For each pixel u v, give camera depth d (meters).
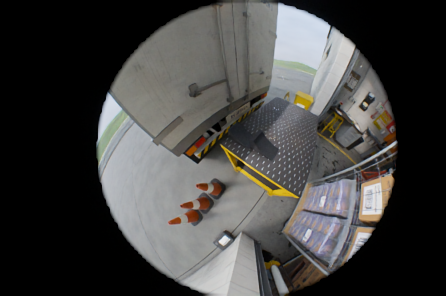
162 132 0.390
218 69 0.458
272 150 0.580
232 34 0.265
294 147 0.608
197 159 1.054
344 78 0.481
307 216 0.580
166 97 0.304
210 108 0.658
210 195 1.037
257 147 0.546
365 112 0.649
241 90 0.825
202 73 0.392
